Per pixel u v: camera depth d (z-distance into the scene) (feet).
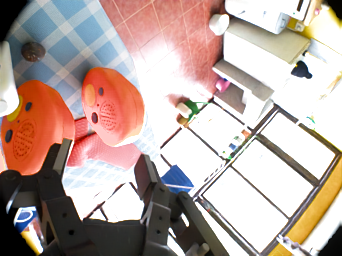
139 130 0.711
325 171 7.191
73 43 0.689
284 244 3.748
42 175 0.274
